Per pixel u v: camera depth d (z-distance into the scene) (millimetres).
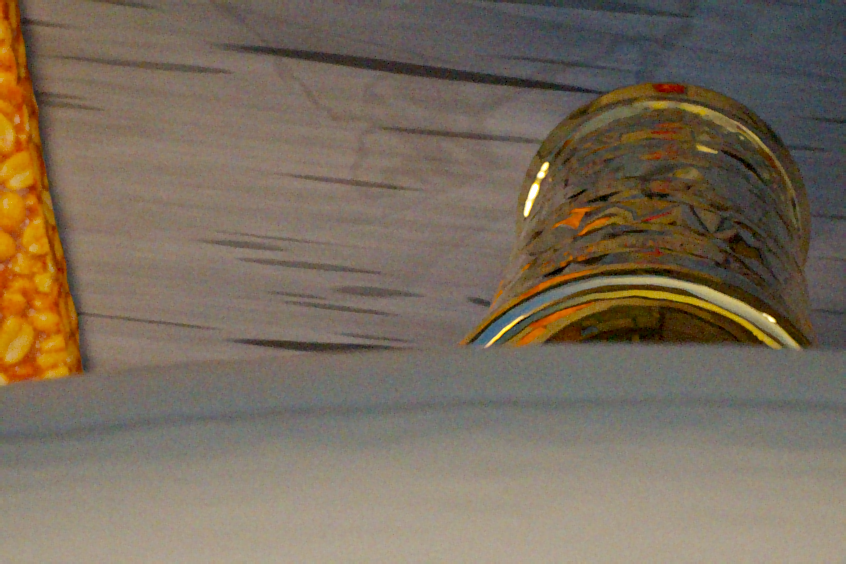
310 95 506
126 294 519
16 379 510
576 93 503
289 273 515
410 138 507
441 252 512
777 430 83
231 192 511
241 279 516
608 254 300
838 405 85
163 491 82
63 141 511
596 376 87
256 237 514
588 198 352
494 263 512
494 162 507
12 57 494
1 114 496
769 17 496
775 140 437
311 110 507
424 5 499
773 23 496
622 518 80
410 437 83
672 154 379
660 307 276
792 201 431
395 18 501
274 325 519
